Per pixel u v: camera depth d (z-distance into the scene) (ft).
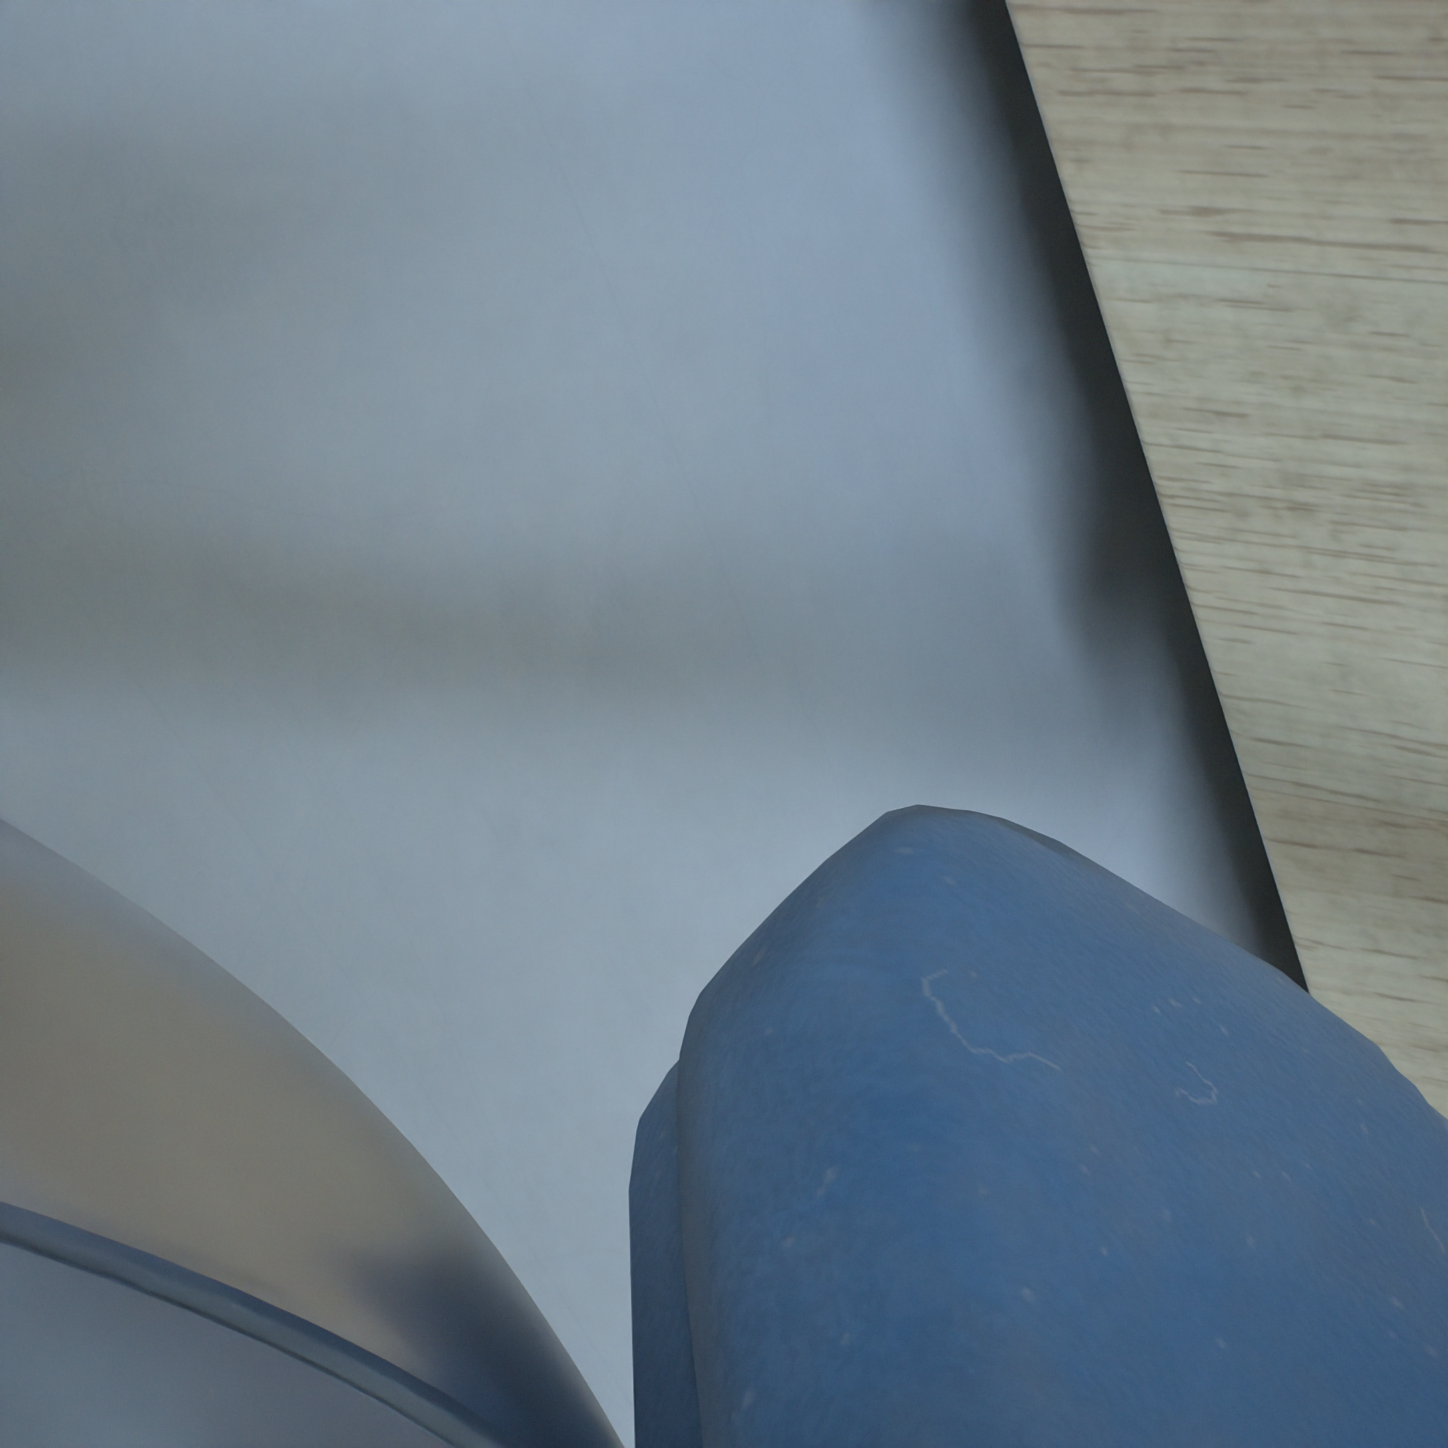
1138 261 1.281
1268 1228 0.261
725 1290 0.247
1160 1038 0.274
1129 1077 0.265
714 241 1.368
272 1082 0.229
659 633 1.376
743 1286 0.245
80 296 1.073
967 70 1.516
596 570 1.333
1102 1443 0.225
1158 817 1.798
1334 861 1.503
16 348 1.053
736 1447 0.235
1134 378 1.332
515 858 1.315
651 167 1.323
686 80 1.335
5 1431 0.338
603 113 1.292
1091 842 1.736
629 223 1.317
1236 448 1.331
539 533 1.297
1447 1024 1.552
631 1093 1.409
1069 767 1.702
